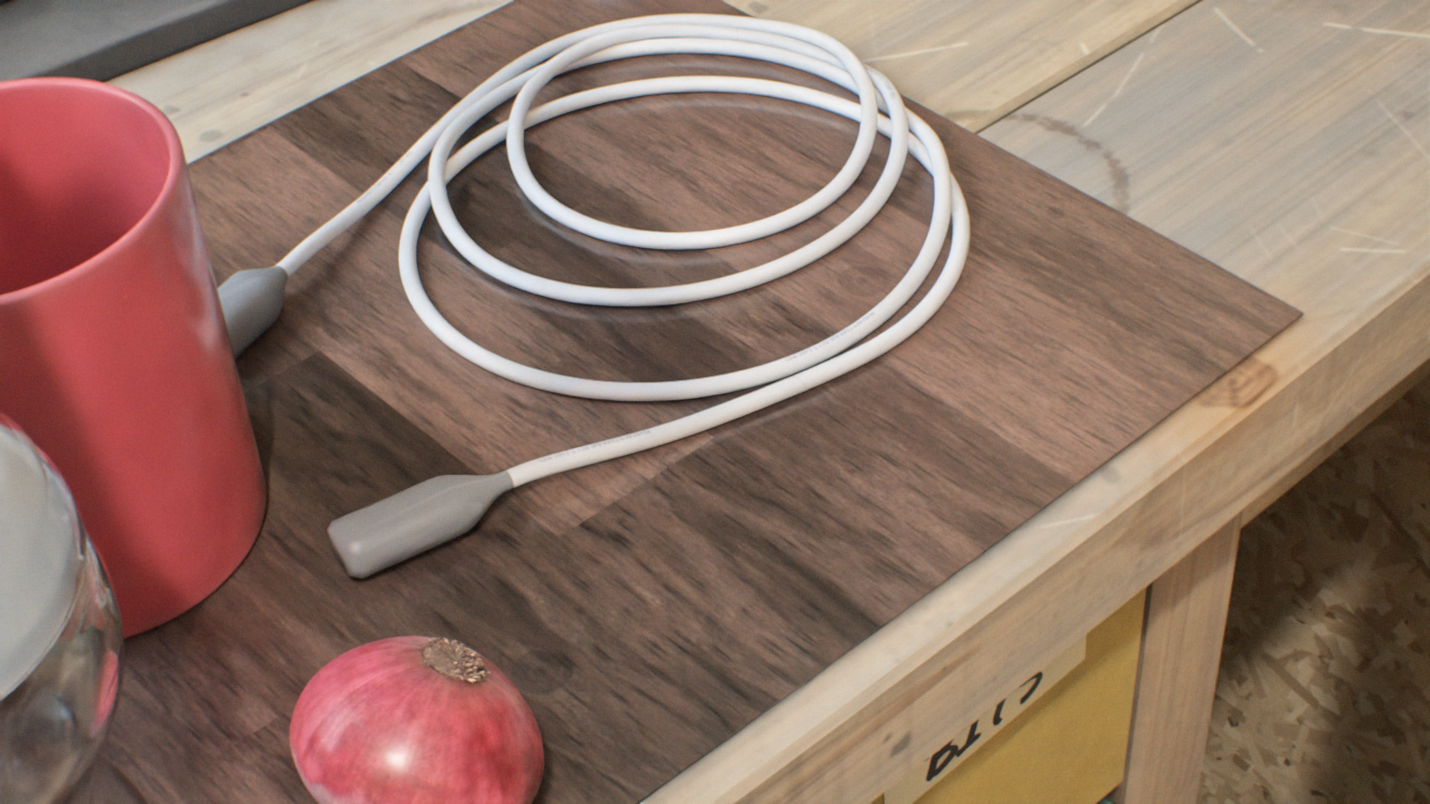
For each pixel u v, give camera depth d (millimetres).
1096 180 596
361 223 595
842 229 575
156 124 464
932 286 563
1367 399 574
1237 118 615
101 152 487
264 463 527
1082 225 579
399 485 519
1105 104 622
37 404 438
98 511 460
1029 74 635
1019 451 517
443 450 527
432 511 494
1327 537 1177
